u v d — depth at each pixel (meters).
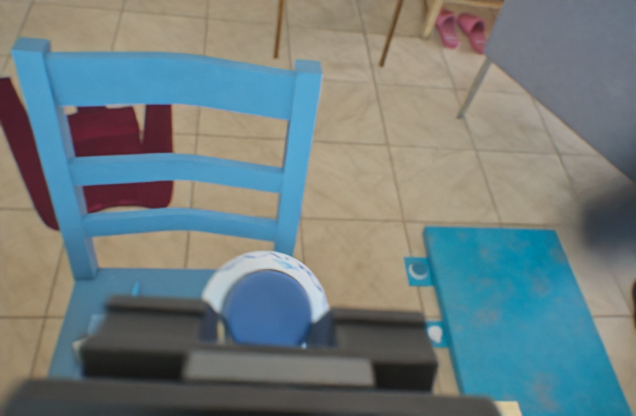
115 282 0.926
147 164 0.782
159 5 2.194
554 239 1.694
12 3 2.059
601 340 1.492
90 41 1.994
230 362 0.115
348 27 2.303
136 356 0.117
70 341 0.852
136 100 0.719
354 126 1.931
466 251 1.612
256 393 0.107
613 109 1.490
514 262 1.614
